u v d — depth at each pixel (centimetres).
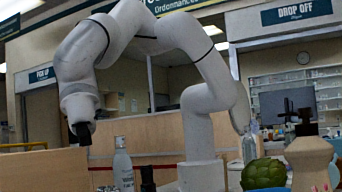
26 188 51.3
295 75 709.3
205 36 72.8
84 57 58.1
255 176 60.9
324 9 250.3
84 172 63.9
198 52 71.8
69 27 383.7
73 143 422.9
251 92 738.8
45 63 407.0
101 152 376.6
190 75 832.7
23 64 427.6
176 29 69.9
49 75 403.2
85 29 60.5
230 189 82.5
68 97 58.4
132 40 355.1
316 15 253.7
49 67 403.1
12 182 49.0
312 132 40.2
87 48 58.6
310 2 255.5
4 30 325.7
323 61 679.2
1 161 47.6
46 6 391.8
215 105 80.0
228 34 290.9
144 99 757.2
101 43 60.7
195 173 82.4
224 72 76.2
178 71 848.7
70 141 425.5
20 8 383.1
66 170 59.7
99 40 60.3
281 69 724.2
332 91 671.7
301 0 259.0
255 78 753.3
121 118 360.0
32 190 52.3
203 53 72.3
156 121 340.5
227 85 77.0
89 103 59.4
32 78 420.0
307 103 286.2
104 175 376.6
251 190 56.9
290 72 714.2
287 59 717.0
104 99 629.2
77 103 57.5
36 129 480.5
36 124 481.4
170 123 332.8
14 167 49.7
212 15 298.5
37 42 413.0
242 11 284.1
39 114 488.3
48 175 55.8
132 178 70.1
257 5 277.4
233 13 288.1
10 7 374.6
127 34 70.1
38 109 487.3
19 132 441.2
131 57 715.2
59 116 525.0
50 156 56.7
